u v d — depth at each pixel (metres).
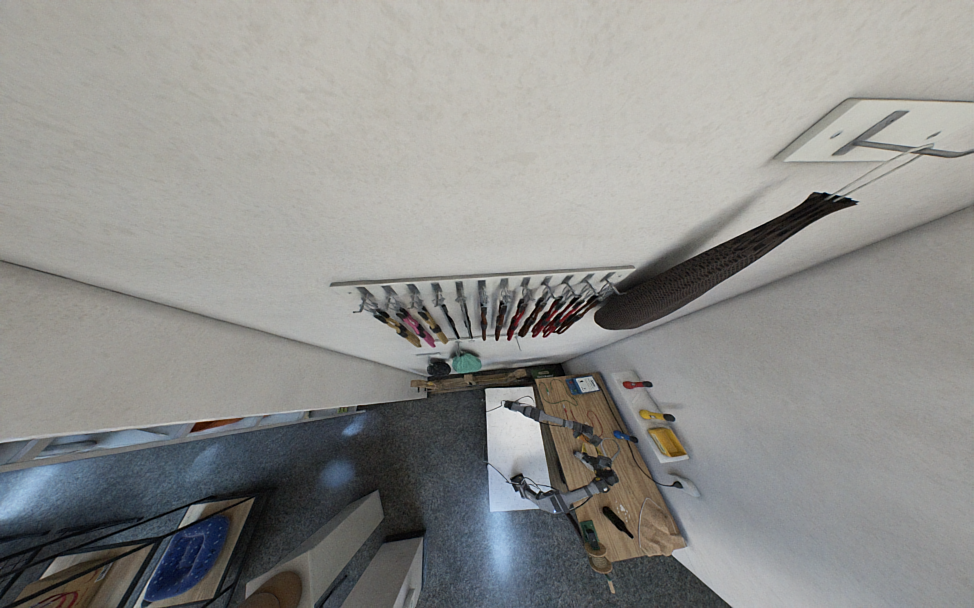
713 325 0.835
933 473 0.455
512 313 0.679
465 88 0.168
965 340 0.408
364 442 1.980
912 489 0.480
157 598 1.245
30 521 1.597
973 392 0.407
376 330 0.697
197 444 1.937
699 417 0.941
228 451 1.909
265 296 0.428
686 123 0.208
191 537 1.437
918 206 0.373
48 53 0.133
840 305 0.541
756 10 0.146
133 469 1.810
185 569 1.354
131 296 0.377
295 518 1.642
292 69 0.149
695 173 0.263
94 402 0.327
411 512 1.680
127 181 0.205
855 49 0.170
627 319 0.548
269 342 0.616
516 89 0.172
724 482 0.875
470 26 0.140
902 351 0.470
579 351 1.702
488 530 1.626
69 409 0.307
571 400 1.530
